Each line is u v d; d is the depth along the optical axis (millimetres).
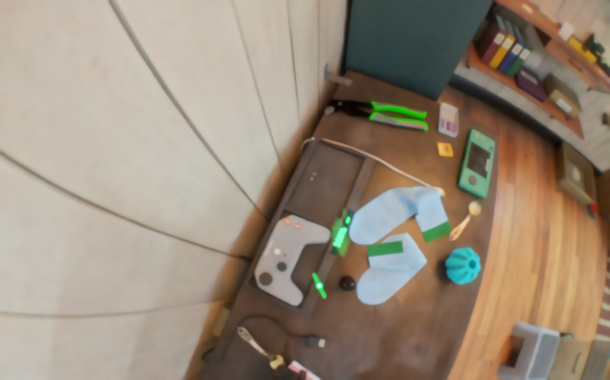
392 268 427
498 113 1495
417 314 409
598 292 990
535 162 1362
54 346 86
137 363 210
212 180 301
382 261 431
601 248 1117
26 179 69
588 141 1156
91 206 131
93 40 84
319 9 379
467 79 1442
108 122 125
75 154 104
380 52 582
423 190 486
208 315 423
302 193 477
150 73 144
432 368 368
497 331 988
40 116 69
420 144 535
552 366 716
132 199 174
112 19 88
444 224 469
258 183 462
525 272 1098
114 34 97
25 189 69
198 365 432
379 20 491
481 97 1492
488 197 493
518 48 862
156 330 251
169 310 278
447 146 531
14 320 51
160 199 213
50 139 81
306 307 397
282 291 391
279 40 311
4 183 52
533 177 1319
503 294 1061
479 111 1487
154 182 197
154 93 158
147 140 171
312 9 353
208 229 333
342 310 414
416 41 503
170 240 249
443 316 406
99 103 111
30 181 72
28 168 70
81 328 122
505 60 971
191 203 271
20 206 66
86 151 113
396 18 467
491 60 1027
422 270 439
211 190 307
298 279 421
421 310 412
